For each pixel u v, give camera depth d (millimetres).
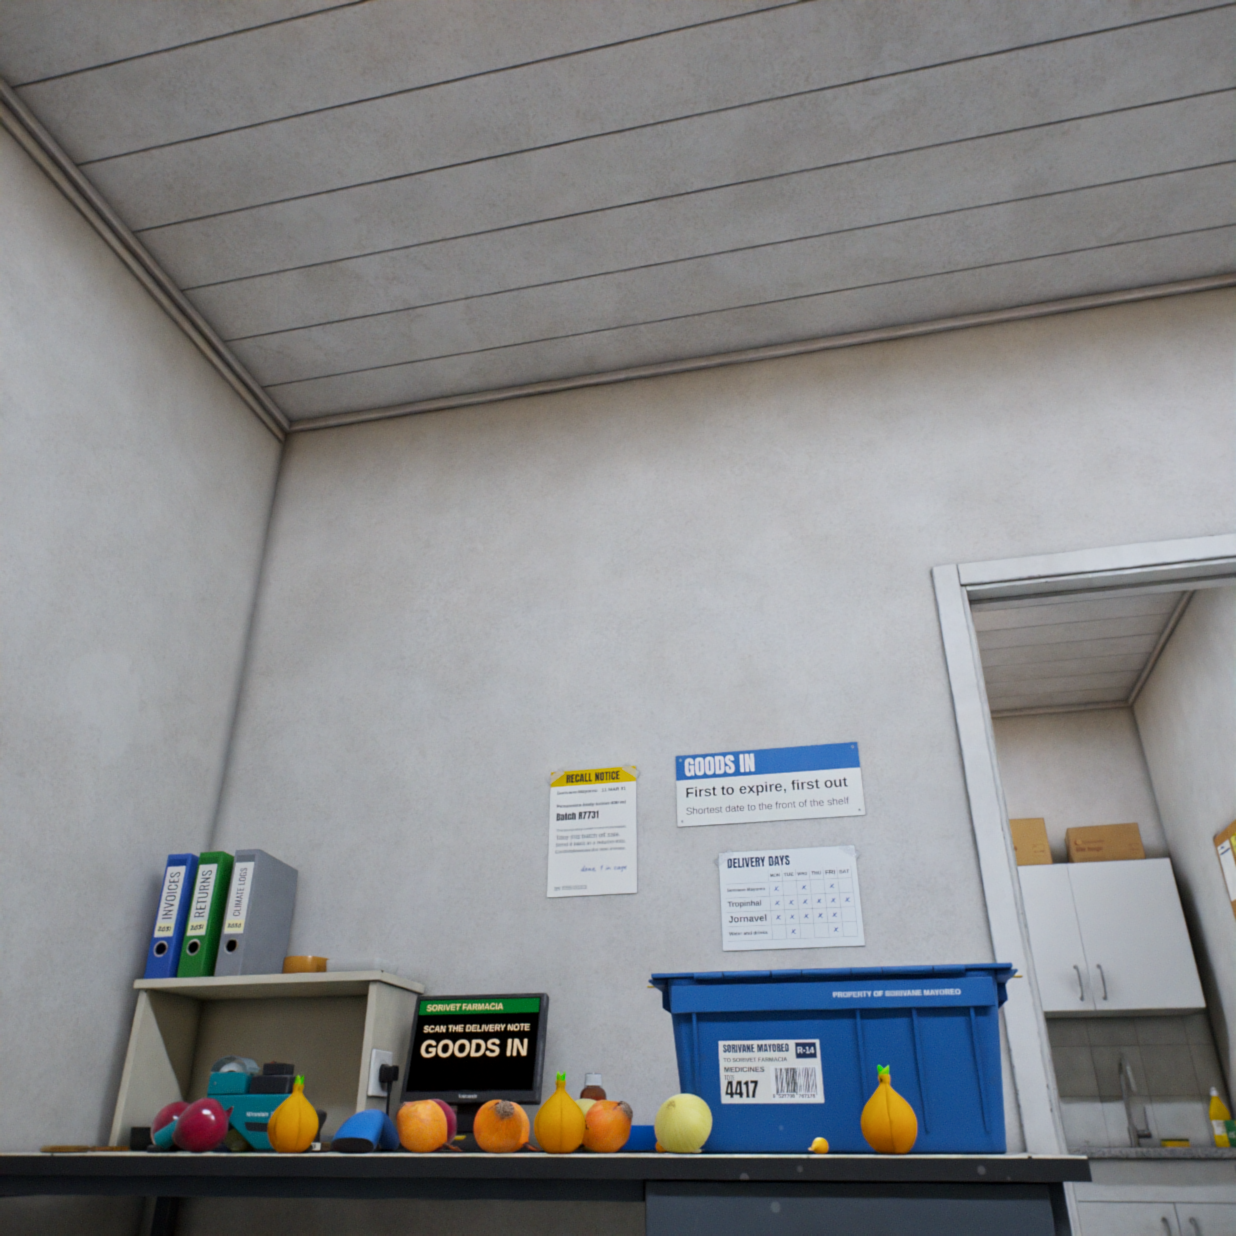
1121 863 4598
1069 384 2633
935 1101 1481
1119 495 2464
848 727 2361
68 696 2186
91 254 2408
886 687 2383
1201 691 4164
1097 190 2418
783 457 2736
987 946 2088
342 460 3099
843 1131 1491
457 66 2140
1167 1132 4357
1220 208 2464
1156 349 2620
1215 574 2376
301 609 2881
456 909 2383
